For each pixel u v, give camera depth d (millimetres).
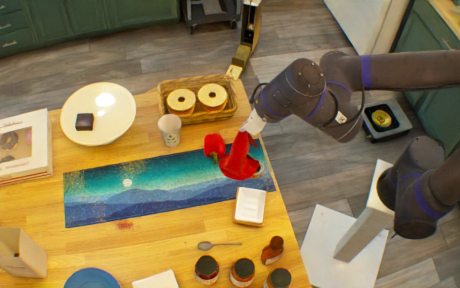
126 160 1368
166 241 1207
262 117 1025
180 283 1132
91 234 1203
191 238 1217
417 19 2357
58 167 1337
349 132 971
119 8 2834
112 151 1387
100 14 2818
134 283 1092
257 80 2858
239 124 1478
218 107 1470
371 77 989
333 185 2389
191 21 2940
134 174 1337
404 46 2598
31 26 2718
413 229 1178
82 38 3066
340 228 2212
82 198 1272
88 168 1340
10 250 1112
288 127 2629
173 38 3087
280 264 1179
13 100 2676
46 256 1138
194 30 3151
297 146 2544
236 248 1205
